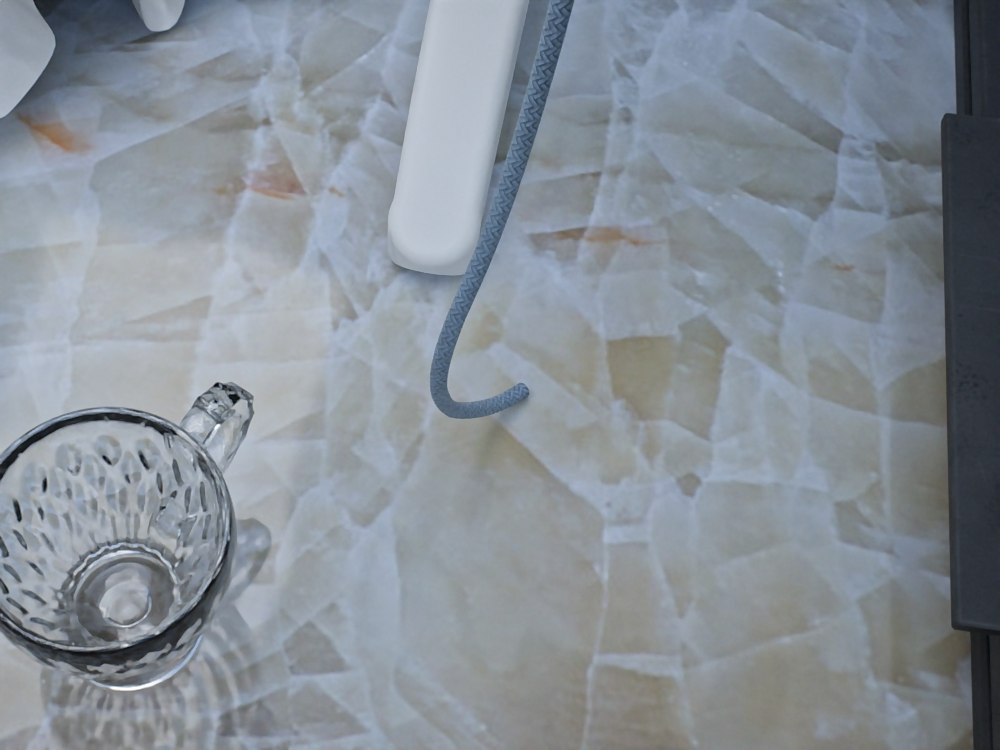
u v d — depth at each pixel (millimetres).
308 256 600
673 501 553
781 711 518
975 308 548
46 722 516
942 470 559
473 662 525
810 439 565
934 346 583
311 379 576
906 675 524
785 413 569
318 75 641
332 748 512
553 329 586
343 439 564
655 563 542
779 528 548
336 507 552
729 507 552
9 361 579
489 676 523
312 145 625
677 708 518
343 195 614
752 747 512
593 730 515
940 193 615
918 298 592
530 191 615
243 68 643
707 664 525
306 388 574
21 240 604
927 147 625
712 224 608
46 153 623
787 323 587
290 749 512
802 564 542
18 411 569
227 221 608
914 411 570
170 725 515
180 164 620
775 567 542
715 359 580
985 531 509
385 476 557
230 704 519
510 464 560
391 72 642
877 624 532
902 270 598
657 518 550
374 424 567
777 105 635
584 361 579
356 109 633
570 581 539
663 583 539
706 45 649
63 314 588
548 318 588
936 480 557
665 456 561
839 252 602
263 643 528
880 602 536
